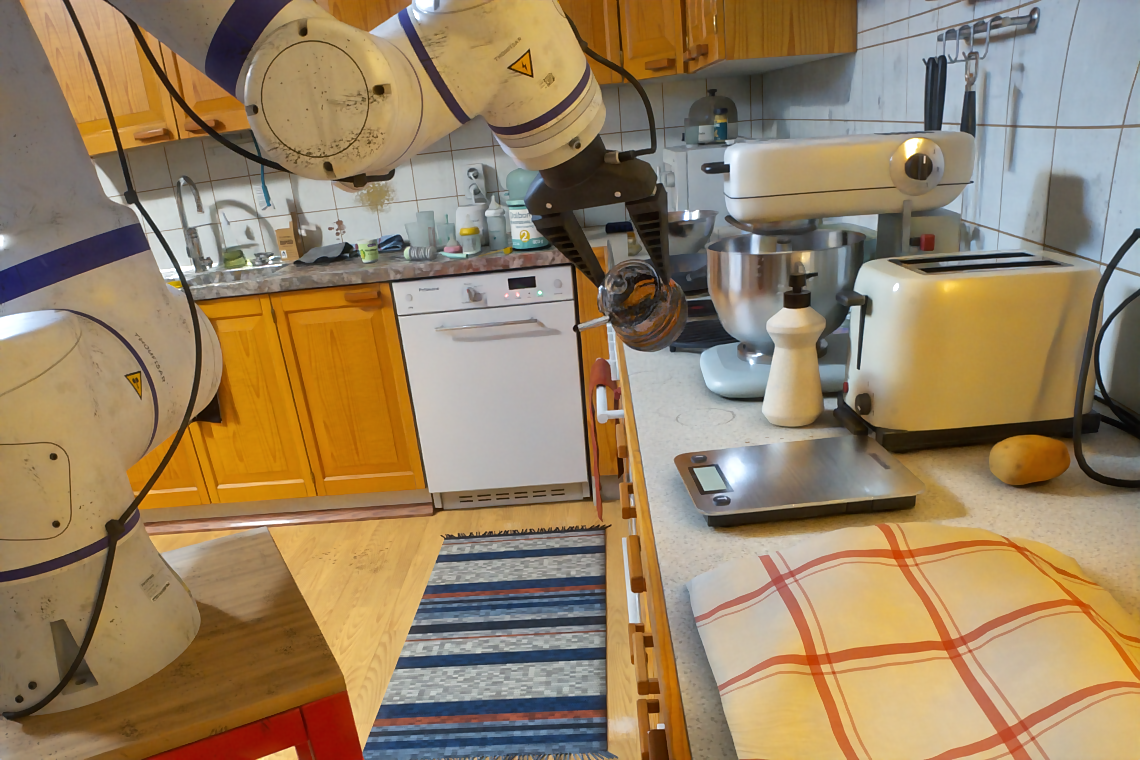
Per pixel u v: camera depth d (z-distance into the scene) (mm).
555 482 3077
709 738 544
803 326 982
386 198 3195
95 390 669
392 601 2633
